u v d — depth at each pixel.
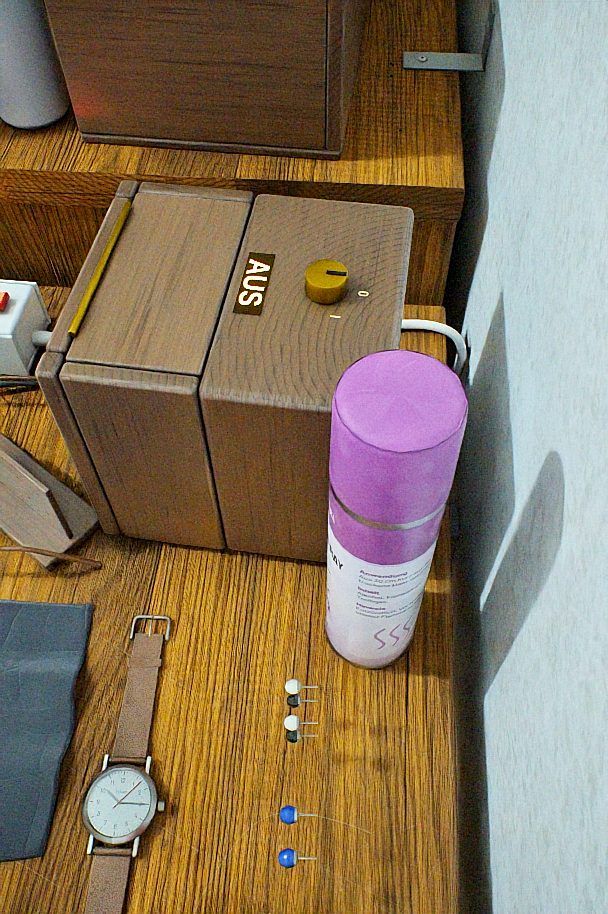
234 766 0.428
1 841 0.407
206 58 0.515
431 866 0.399
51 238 0.625
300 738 0.409
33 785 0.417
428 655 0.462
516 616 0.397
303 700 0.419
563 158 0.359
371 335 0.388
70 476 0.536
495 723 0.432
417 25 0.669
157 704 0.448
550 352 0.361
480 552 0.514
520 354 0.427
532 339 0.400
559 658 0.315
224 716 0.443
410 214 0.440
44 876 0.399
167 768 0.428
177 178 0.559
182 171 0.560
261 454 0.402
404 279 0.412
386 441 0.284
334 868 0.400
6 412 0.567
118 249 0.425
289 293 0.404
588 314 0.305
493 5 0.597
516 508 0.413
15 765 0.424
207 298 0.403
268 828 0.410
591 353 0.298
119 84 0.538
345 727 0.439
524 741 0.364
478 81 0.668
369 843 0.406
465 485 0.598
